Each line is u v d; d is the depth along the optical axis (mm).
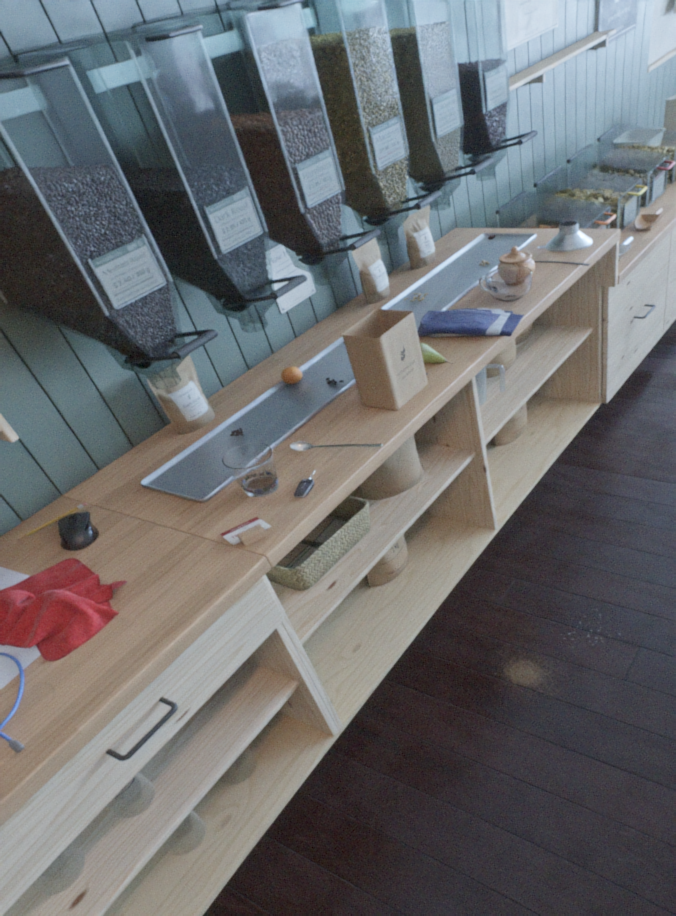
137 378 1638
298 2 1310
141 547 1376
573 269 2099
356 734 1908
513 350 2391
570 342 2499
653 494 2473
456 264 2277
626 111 3482
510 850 1620
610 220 2445
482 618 2151
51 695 1118
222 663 1329
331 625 2082
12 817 1047
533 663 1996
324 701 1707
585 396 2792
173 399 1636
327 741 1784
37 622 1220
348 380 1779
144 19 1444
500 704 1911
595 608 2116
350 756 1861
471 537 2285
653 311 2943
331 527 1858
